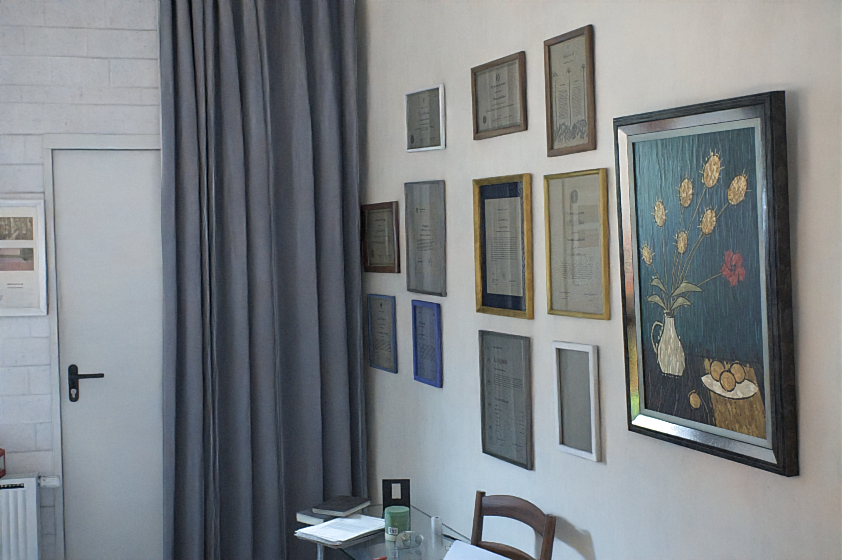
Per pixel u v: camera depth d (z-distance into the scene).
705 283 2.643
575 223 3.238
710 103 2.547
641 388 2.918
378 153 4.699
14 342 4.652
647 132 2.791
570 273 3.277
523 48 3.509
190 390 4.628
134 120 4.708
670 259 2.762
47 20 4.613
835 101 2.304
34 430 4.689
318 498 4.755
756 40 2.517
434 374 4.222
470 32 3.851
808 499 2.419
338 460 4.774
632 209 2.882
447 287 4.103
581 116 3.191
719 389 2.630
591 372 3.161
